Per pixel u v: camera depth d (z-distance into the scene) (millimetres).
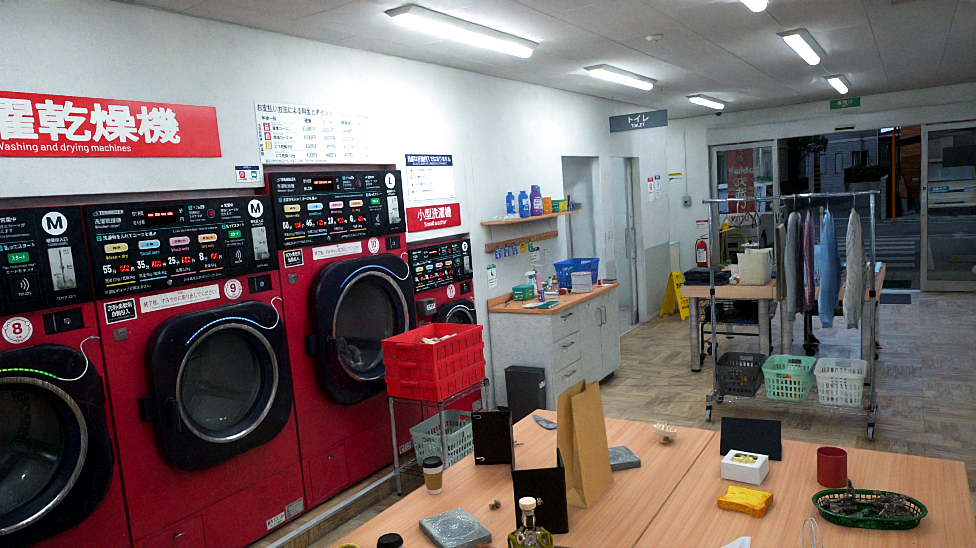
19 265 2388
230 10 2984
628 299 9252
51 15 2512
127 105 2750
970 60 6317
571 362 5107
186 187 2982
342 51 3793
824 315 4171
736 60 5322
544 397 4869
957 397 4820
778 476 2069
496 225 5204
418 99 4377
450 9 3238
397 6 3120
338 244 3731
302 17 3182
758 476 2018
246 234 3201
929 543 1646
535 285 5437
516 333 4983
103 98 2669
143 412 2756
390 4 3079
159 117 2867
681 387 5534
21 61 2428
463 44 4014
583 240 7304
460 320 4811
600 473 2056
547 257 5931
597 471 2039
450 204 4676
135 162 2786
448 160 4659
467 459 2386
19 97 2418
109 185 2696
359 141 3908
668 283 8232
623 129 6951
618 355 5924
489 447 2320
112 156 2700
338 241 3714
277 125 3403
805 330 6109
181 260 2917
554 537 1809
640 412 5011
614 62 4999
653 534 1786
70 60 2569
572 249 7323
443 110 4611
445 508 2025
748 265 5565
